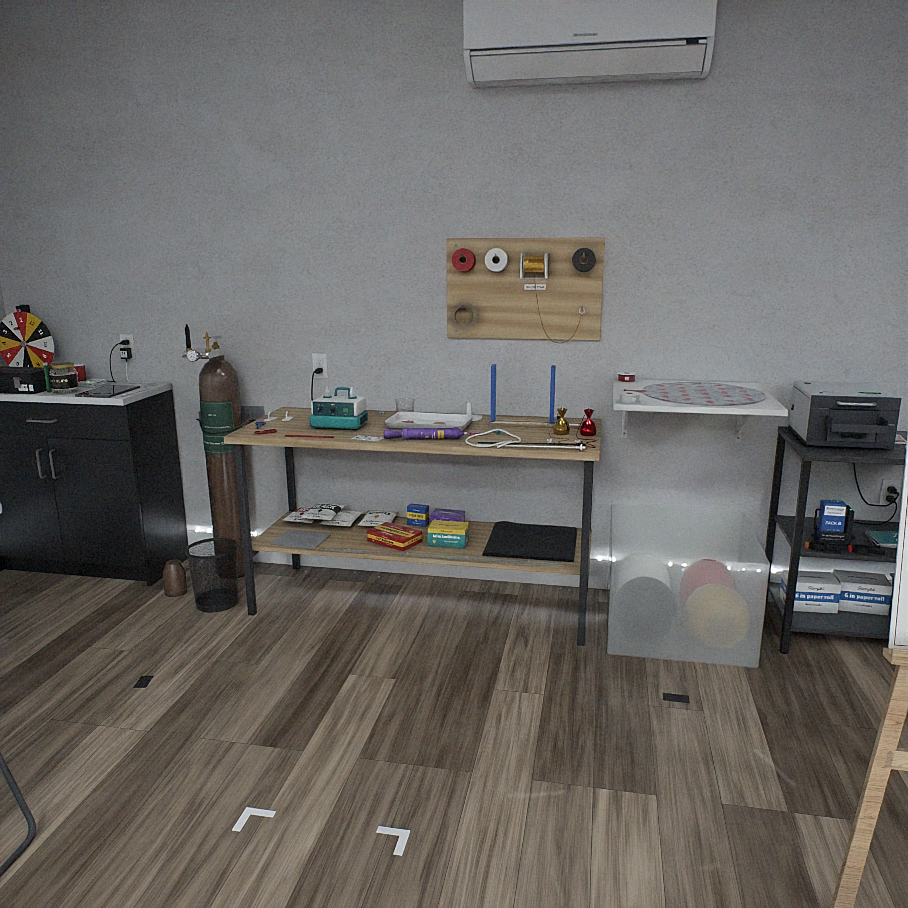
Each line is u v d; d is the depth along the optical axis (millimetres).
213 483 3532
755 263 3049
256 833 2076
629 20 2722
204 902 1860
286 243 3396
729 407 2683
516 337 3293
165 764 2353
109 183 3482
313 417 3150
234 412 3475
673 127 2979
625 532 3442
